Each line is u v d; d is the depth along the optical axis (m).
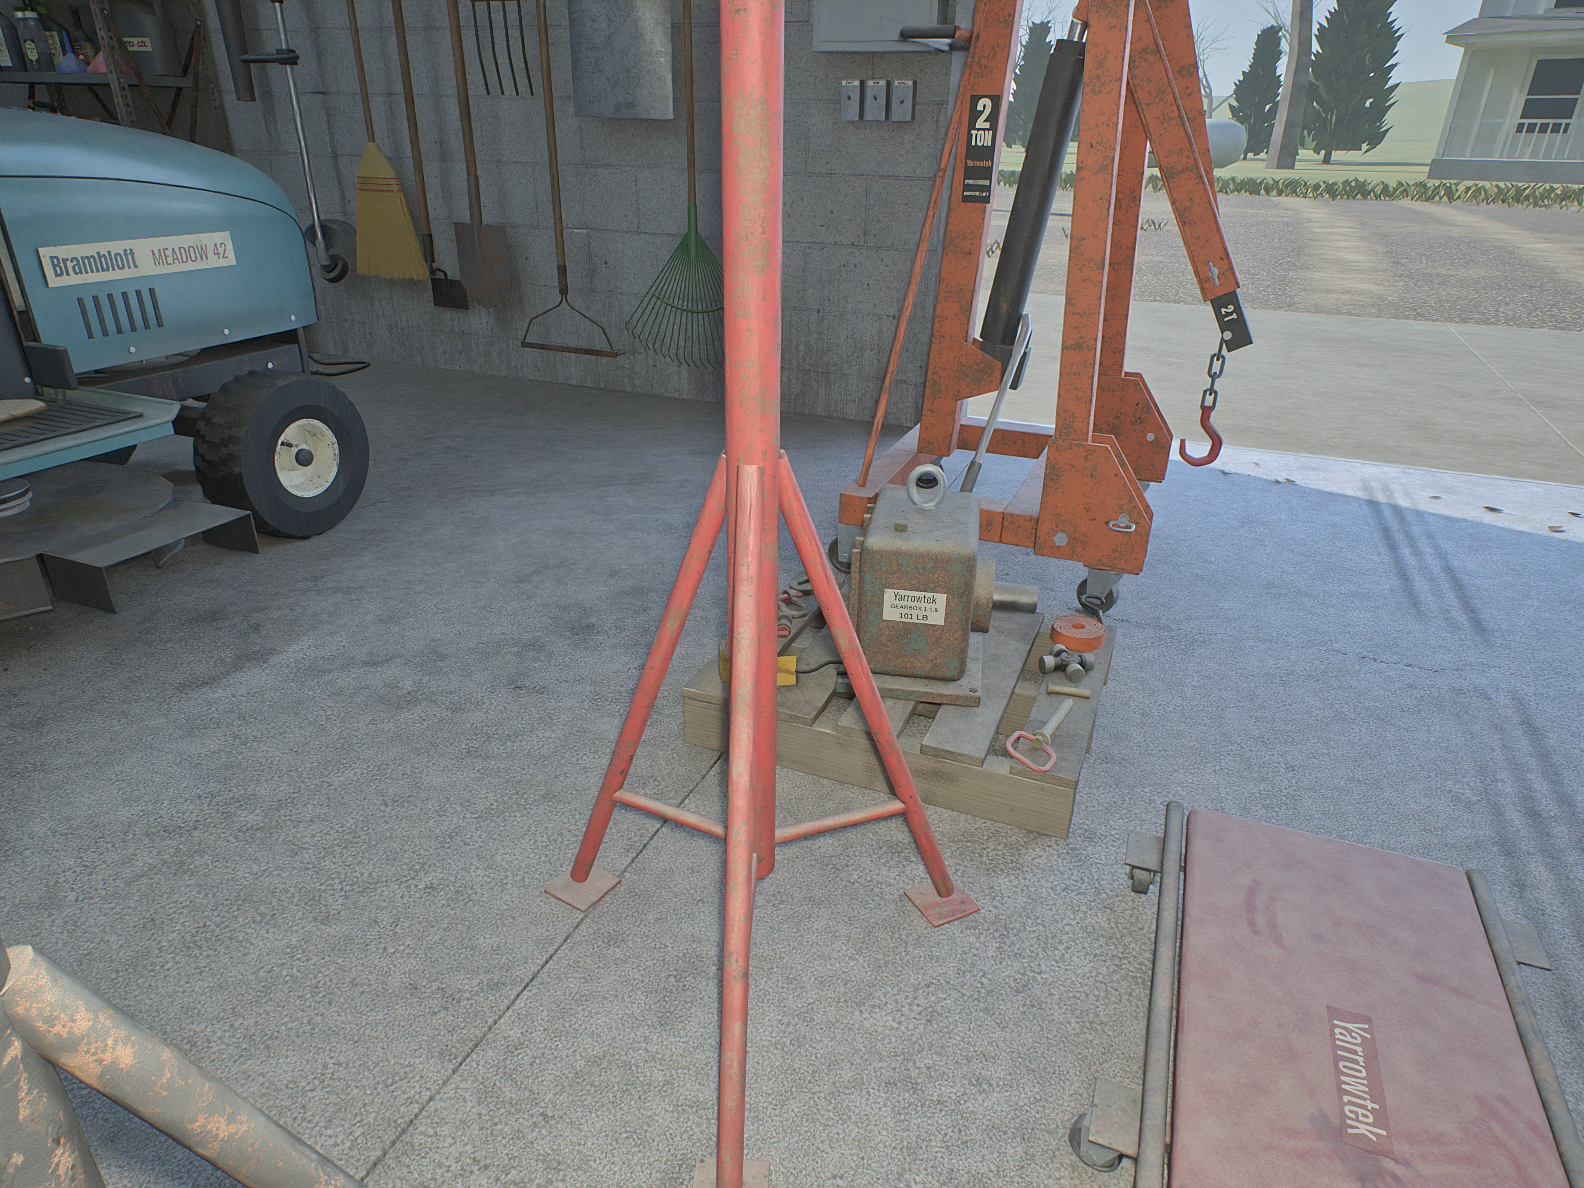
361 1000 1.110
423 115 3.528
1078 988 1.143
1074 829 1.402
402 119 3.566
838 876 1.305
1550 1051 1.079
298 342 2.526
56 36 3.821
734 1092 0.885
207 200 2.167
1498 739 1.635
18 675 1.735
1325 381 3.993
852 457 2.968
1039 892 1.285
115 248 1.997
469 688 1.721
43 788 1.448
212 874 1.290
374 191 3.587
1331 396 3.764
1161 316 5.348
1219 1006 0.991
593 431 3.168
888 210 3.045
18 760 1.509
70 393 1.962
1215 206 1.959
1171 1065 1.052
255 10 3.621
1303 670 1.832
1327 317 5.397
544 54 3.147
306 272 2.465
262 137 3.830
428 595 2.054
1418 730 1.655
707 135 3.168
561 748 1.561
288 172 3.848
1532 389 3.917
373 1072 1.027
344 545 2.286
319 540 2.310
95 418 1.812
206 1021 1.082
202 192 2.153
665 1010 1.104
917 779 1.435
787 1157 0.950
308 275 2.477
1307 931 1.086
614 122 3.269
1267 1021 0.975
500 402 3.472
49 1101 0.359
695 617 1.984
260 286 2.328
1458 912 1.118
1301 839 1.228
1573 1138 0.881
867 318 3.203
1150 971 1.168
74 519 1.826
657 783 1.482
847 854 1.345
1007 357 2.175
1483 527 2.523
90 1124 0.971
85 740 1.560
